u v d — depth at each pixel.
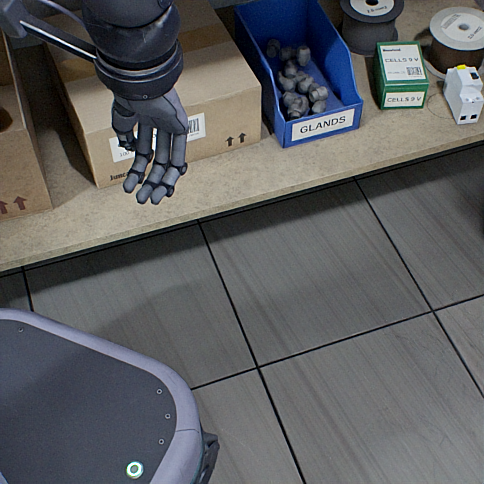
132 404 1.008
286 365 1.325
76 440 0.978
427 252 1.475
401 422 1.267
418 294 1.418
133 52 0.539
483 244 1.489
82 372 1.034
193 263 1.451
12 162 1.093
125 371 1.036
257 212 1.527
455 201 1.553
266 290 1.417
